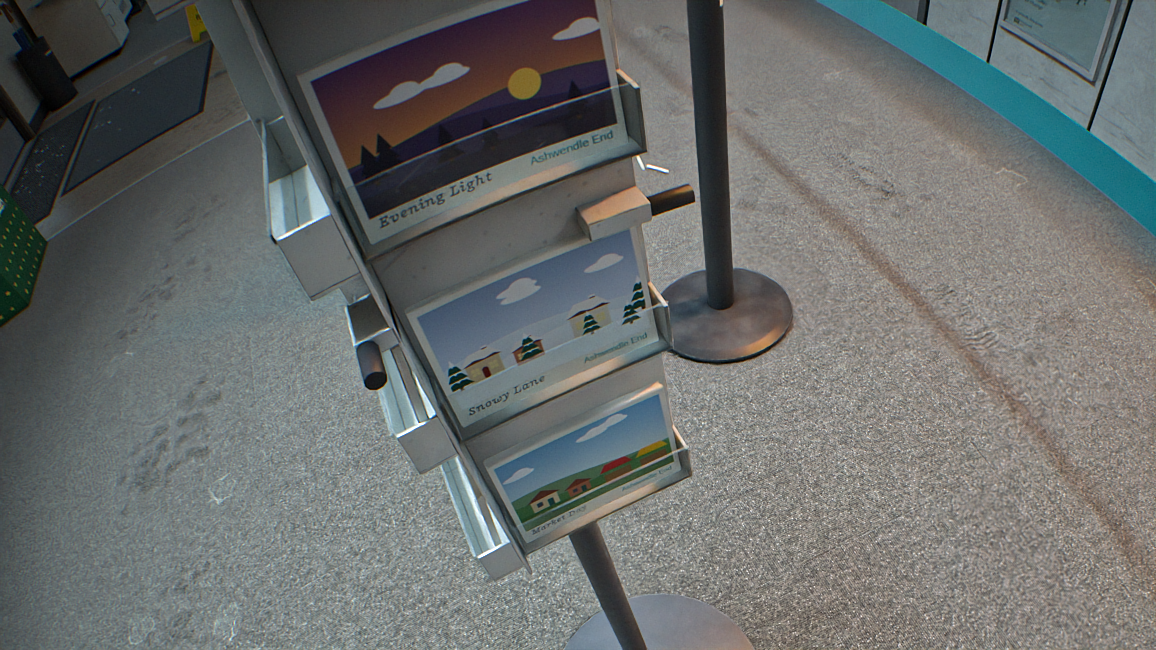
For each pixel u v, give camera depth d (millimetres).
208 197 2100
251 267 1882
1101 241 1922
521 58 288
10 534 1480
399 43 251
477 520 637
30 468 1576
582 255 422
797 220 1896
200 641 1365
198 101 2525
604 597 926
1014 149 2115
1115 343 1741
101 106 2731
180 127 2422
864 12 713
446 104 288
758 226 1882
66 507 1514
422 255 367
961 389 1651
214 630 1376
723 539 1478
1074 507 1529
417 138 294
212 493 1523
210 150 2275
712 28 1022
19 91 2533
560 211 393
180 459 1569
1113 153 553
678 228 1876
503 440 536
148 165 2286
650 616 1388
